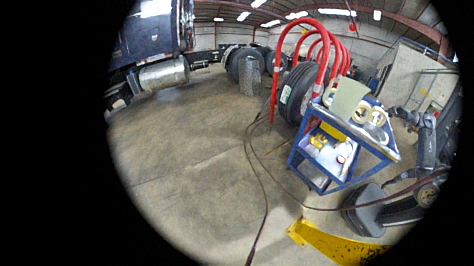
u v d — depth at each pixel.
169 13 0.533
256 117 1.499
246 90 2.116
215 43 14.007
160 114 1.033
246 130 1.283
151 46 0.575
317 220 0.434
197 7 5.767
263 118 1.564
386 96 2.865
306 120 0.476
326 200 0.592
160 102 1.307
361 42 8.388
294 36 15.904
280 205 0.559
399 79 2.219
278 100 1.135
